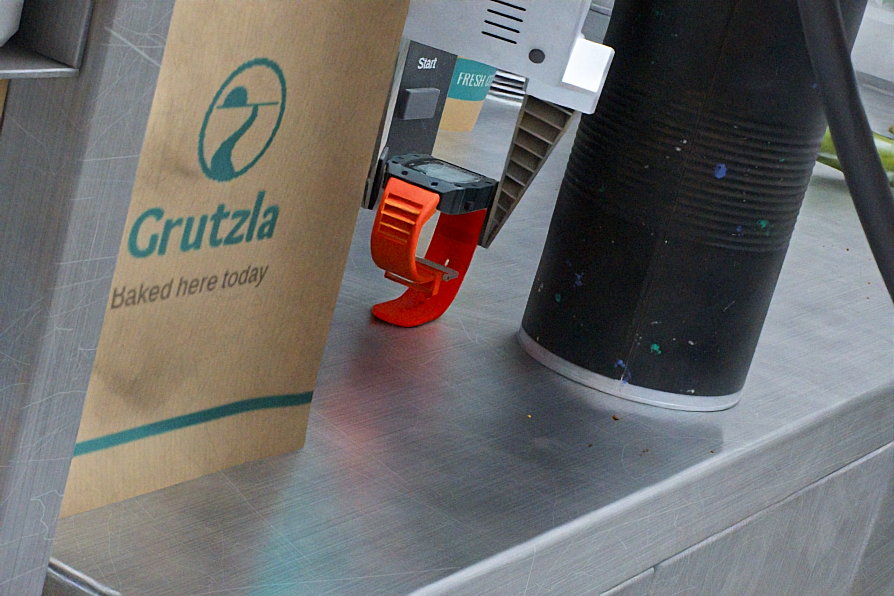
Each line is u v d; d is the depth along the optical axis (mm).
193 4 577
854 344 1036
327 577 617
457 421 777
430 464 727
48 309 477
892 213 281
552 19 745
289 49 621
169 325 628
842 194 1416
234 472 676
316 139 655
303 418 706
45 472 499
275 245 662
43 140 469
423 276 867
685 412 859
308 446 714
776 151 832
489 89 1424
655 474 777
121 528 613
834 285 1149
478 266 997
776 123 827
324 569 621
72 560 584
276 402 693
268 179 641
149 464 642
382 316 872
